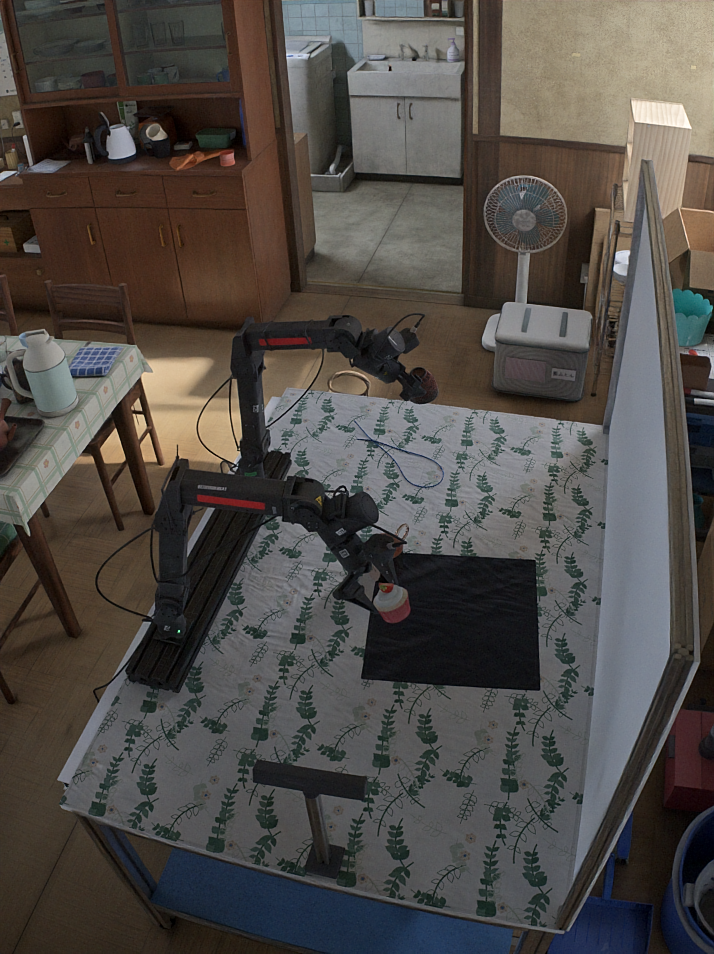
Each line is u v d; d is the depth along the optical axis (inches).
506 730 61.06
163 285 163.07
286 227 168.50
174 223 152.71
